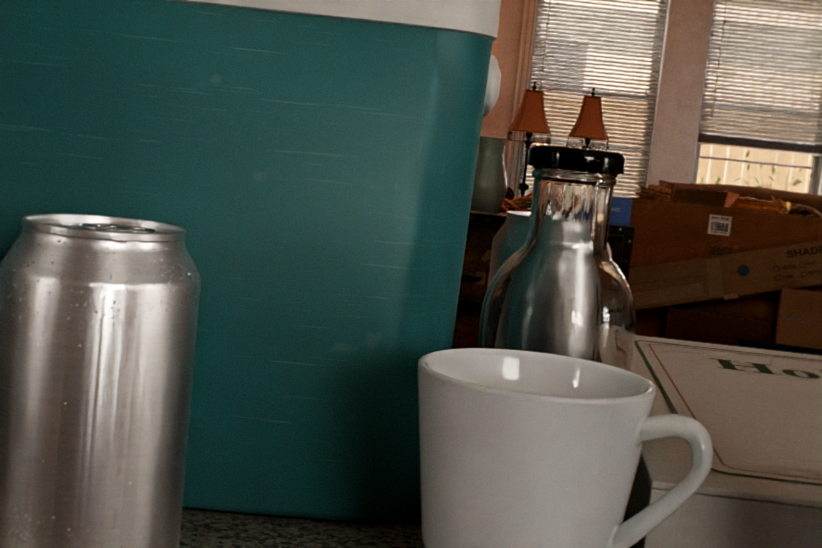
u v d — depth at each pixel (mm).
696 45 6902
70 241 409
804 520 475
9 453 416
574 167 531
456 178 524
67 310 405
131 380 413
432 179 516
